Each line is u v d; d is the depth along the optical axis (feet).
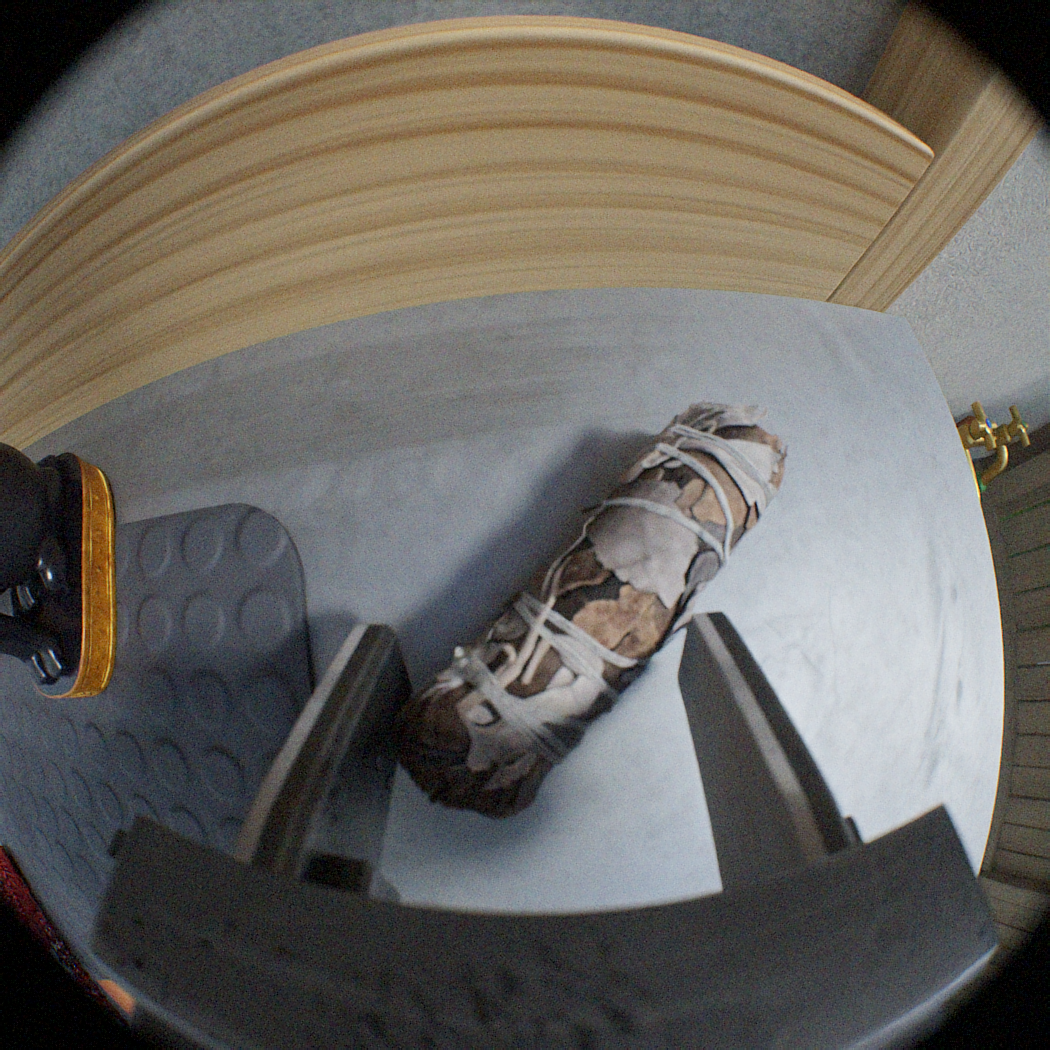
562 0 0.201
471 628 0.354
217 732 0.305
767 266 0.413
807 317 0.459
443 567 0.365
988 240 0.412
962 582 0.381
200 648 0.323
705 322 0.442
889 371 0.450
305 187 0.251
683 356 0.427
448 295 0.426
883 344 0.463
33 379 0.275
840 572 0.378
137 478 0.371
